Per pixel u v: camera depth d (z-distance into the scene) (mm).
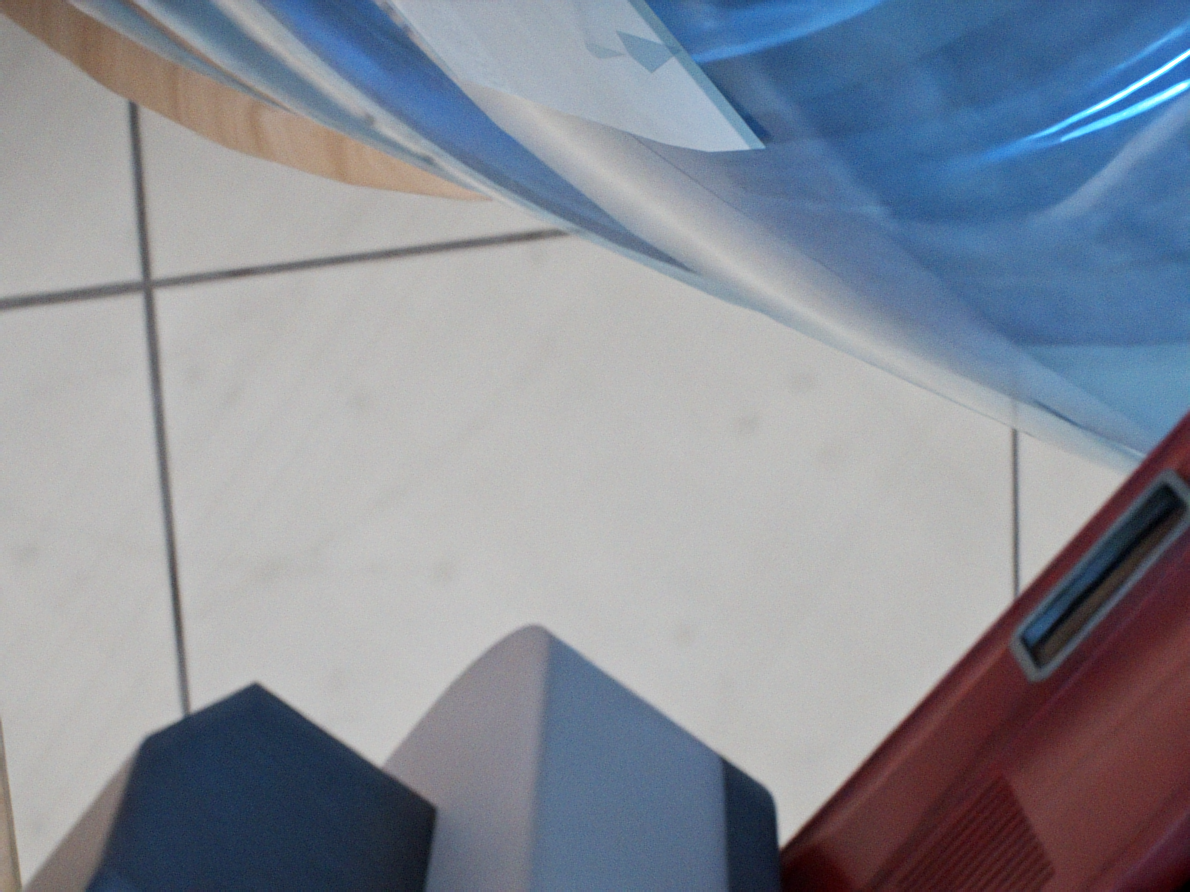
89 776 988
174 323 963
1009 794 60
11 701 971
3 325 942
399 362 995
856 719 1094
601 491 1034
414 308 993
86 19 483
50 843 988
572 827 57
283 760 60
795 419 1056
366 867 59
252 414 980
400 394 998
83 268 947
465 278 997
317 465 993
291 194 968
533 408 1017
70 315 949
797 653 1078
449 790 63
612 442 1031
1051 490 1103
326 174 513
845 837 65
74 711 980
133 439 967
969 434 1084
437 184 518
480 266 998
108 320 954
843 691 1089
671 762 63
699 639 1062
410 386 999
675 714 1065
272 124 499
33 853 986
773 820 64
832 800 67
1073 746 59
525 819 57
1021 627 65
